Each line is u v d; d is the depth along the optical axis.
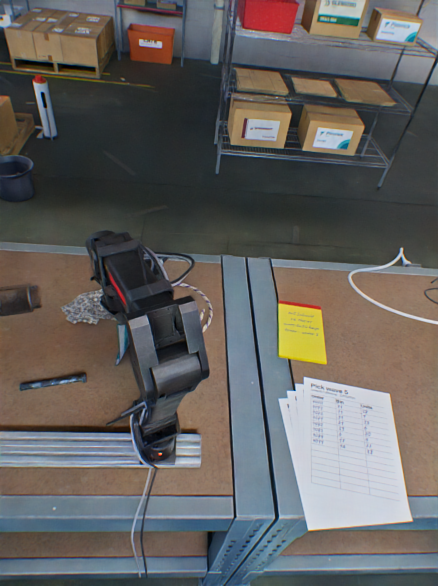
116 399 0.886
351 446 0.865
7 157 2.845
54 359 0.942
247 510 0.755
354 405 0.939
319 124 3.212
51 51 4.538
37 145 3.451
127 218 2.842
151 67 5.256
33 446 0.767
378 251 2.885
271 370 0.987
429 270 1.345
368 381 0.994
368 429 0.898
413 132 4.612
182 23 5.058
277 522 0.776
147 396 0.466
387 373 1.018
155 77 4.999
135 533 1.212
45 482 0.750
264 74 3.213
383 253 2.875
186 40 5.564
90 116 3.983
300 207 3.196
